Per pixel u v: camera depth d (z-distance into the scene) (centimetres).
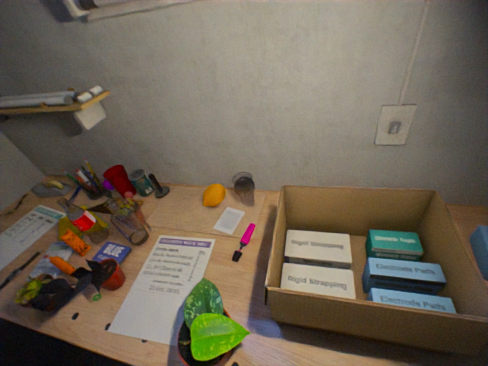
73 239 76.7
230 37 56.6
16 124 103.3
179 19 56.8
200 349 44.5
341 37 50.9
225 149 81.6
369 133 64.1
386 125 60.1
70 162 112.9
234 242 74.7
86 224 77.1
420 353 47.6
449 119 56.5
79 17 62.9
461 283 42.6
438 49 48.0
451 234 46.0
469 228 65.4
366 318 40.0
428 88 53.2
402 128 59.6
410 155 65.3
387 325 39.6
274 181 86.0
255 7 51.2
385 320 39.0
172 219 86.0
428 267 49.6
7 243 91.3
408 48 49.2
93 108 79.4
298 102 63.3
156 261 74.1
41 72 79.4
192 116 75.6
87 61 71.7
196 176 95.6
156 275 70.4
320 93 60.2
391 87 55.0
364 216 62.8
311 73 57.4
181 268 70.8
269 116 68.4
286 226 70.3
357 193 57.7
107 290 69.5
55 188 106.8
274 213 80.8
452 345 38.4
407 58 50.4
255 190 90.7
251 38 55.6
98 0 51.7
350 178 76.1
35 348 129.0
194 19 56.0
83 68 73.8
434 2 43.5
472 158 61.4
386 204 58.2
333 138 67.9
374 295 47.3
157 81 70.1
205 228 80.3
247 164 83.7
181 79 67.6
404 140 61.6
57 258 68.4
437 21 45.2
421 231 58.7
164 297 64.9
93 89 73.2
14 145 115.4
